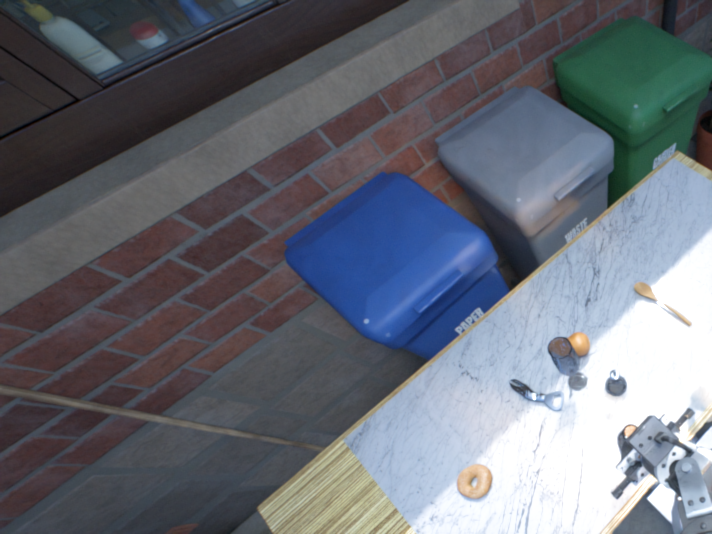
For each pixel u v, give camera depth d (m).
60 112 0.601
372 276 0.758
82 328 0.721
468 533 0.656
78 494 0.915
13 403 0.719
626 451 0.428
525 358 0.780
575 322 0.810
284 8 0.708
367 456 0.712
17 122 0.576
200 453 1.095
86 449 0.862
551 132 0.905
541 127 0.912
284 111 0.735
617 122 1.000
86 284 0.686
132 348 0.802
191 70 0.673
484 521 0.663
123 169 0.660
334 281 0.761
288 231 0.882
